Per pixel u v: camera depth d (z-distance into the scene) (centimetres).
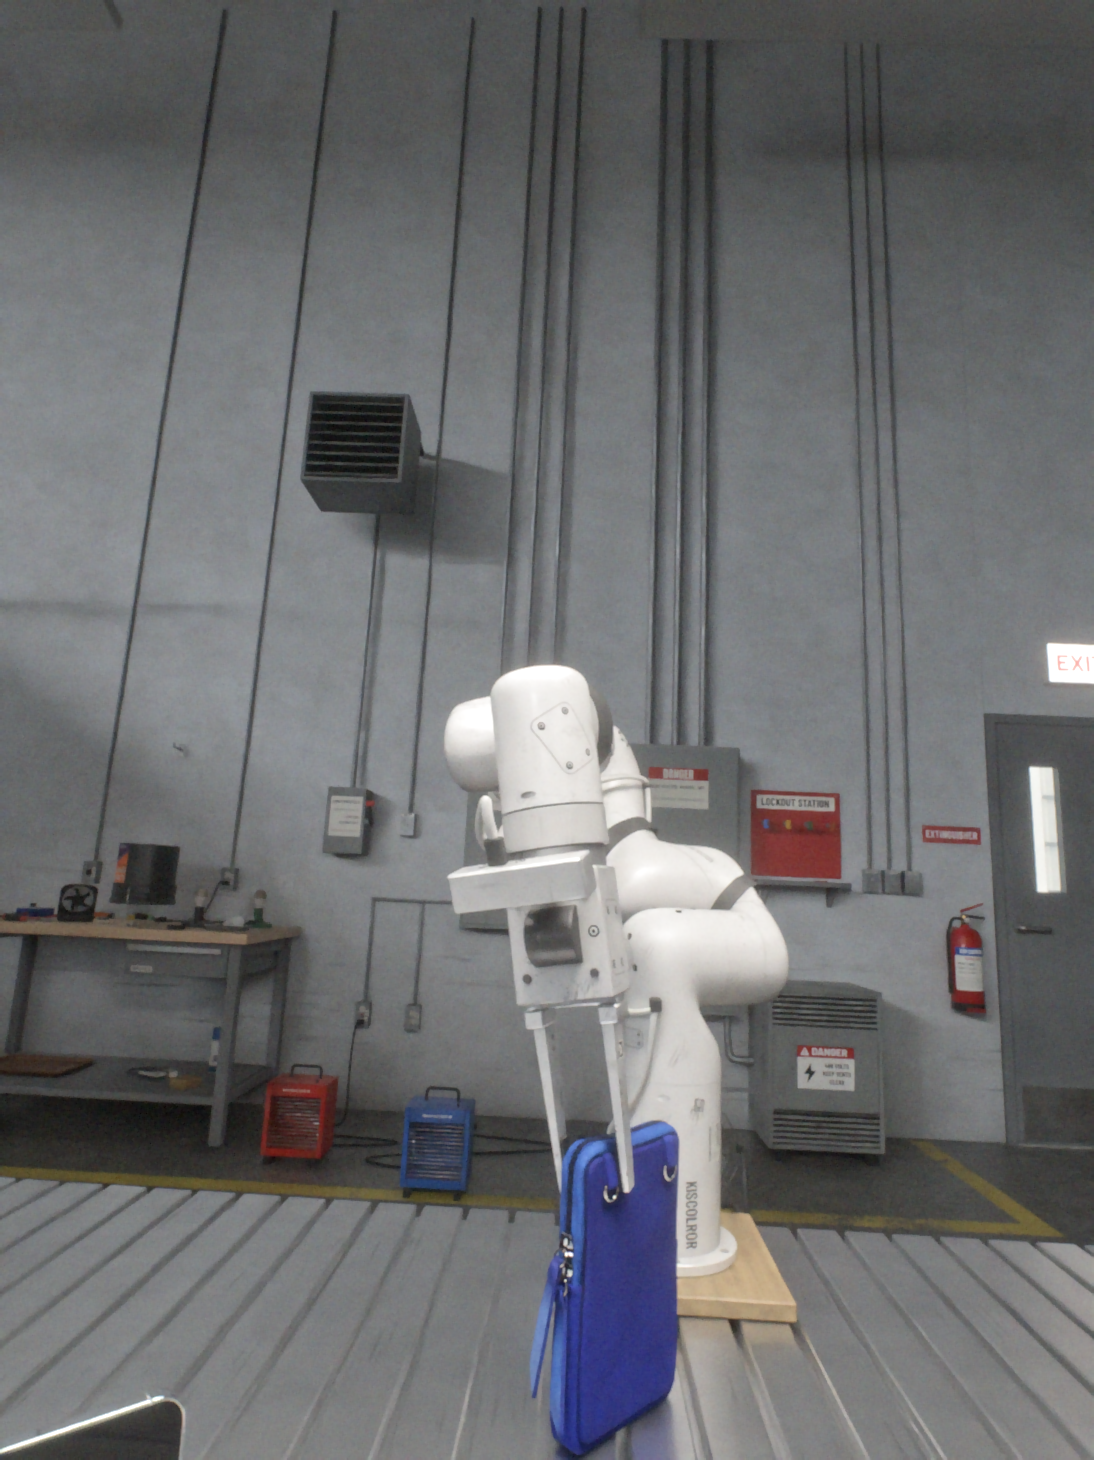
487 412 465.7
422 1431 51.4
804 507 451.2
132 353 477.2
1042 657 431.2
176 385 472.7
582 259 483.5
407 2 521.8
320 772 428.2
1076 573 441.2
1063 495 449.8
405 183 495.9
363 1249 76.5
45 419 470.2
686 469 456.8
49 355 478.0
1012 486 451.4
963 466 454.1
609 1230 52.6
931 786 420.9
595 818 56.7
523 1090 396.7
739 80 505.7
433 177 496.3
